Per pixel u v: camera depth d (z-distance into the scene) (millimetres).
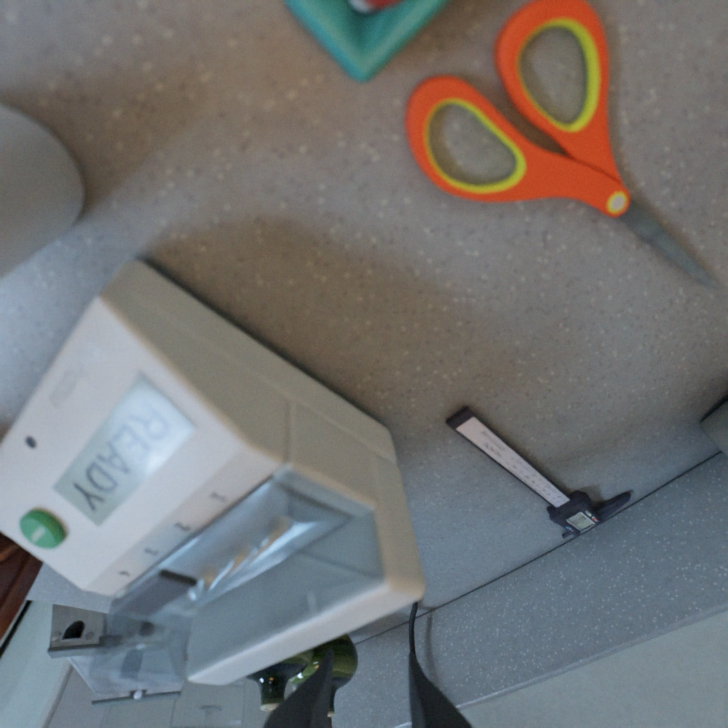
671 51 138
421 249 175
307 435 165
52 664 1184
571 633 334
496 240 177
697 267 196
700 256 198
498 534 346
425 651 414
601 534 363
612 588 332
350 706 433
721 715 267
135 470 148
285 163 146
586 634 326
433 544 337
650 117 152
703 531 308
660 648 302
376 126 142
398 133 145
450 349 211
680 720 277
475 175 159
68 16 110
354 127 141
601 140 148
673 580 305
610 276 198
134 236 152
